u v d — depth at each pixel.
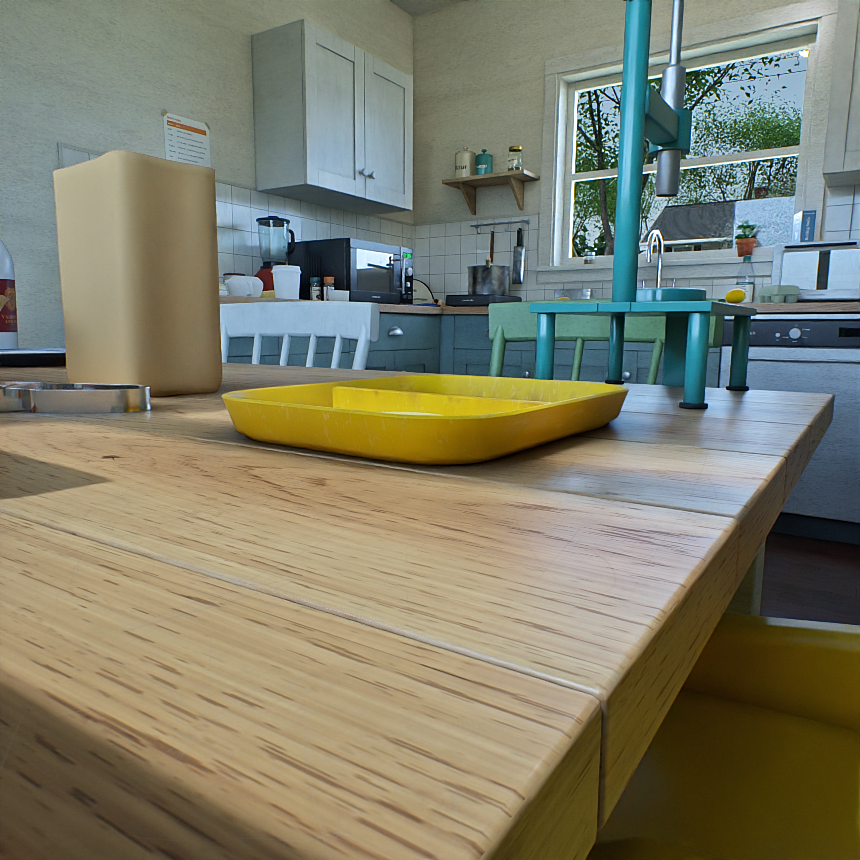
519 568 0.178
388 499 0.247
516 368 3.242
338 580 0.168
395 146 3.459
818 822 0.384
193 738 0.104
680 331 0.743
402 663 0.127
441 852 0.082
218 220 2.964
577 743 0.107
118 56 2.537
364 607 0.152
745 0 3.070
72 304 0.633
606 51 3.407
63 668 0.125
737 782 0.416
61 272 0.640
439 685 0.120
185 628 0.141
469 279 3.580
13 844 0.083
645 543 0.199
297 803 0.090
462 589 0.163
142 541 0.198
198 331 0.616
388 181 3.435
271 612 0.149
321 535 0.204
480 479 0.283
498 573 0.174
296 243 3.179
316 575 0.172
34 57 2.296
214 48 2.881
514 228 3.798
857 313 2.462
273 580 0.168
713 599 0.197
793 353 2.582
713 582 0.195
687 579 0.172
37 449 0.341
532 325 1.227
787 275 3.032
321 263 3.110
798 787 0.412
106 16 2.488
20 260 2.310
